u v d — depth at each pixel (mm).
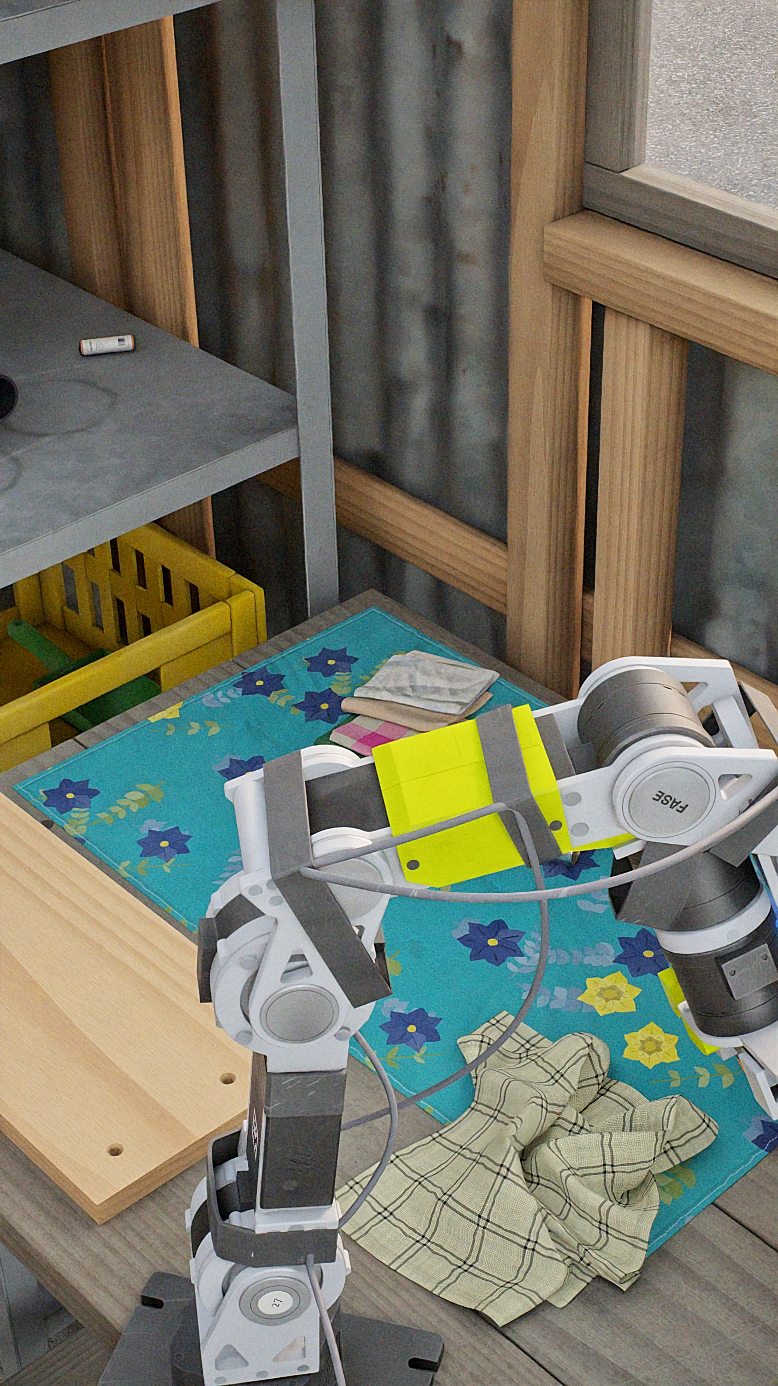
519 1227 1273
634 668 997
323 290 1778
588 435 1742
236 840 1622
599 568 1689
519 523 1741
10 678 2204
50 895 1548
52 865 1576
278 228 1942
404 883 974
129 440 1811
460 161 1726
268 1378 1141
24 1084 1393
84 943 1505
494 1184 1284
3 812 1629
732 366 1591
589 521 1787
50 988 1467
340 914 960
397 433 1933
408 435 1928
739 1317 1251
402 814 961
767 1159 1350
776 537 1649
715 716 1031
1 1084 1394
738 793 960
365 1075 1418
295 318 1769
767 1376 1216
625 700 976
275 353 2042
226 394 1876
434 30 1702
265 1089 1035
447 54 1684
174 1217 1322
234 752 1714
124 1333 1239
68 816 1651
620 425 1605
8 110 2218
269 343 2054
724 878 1010
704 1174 1340
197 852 1611
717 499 1662
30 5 1491
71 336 1978
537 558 1742
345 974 984
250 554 2206
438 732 1002
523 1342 1240
